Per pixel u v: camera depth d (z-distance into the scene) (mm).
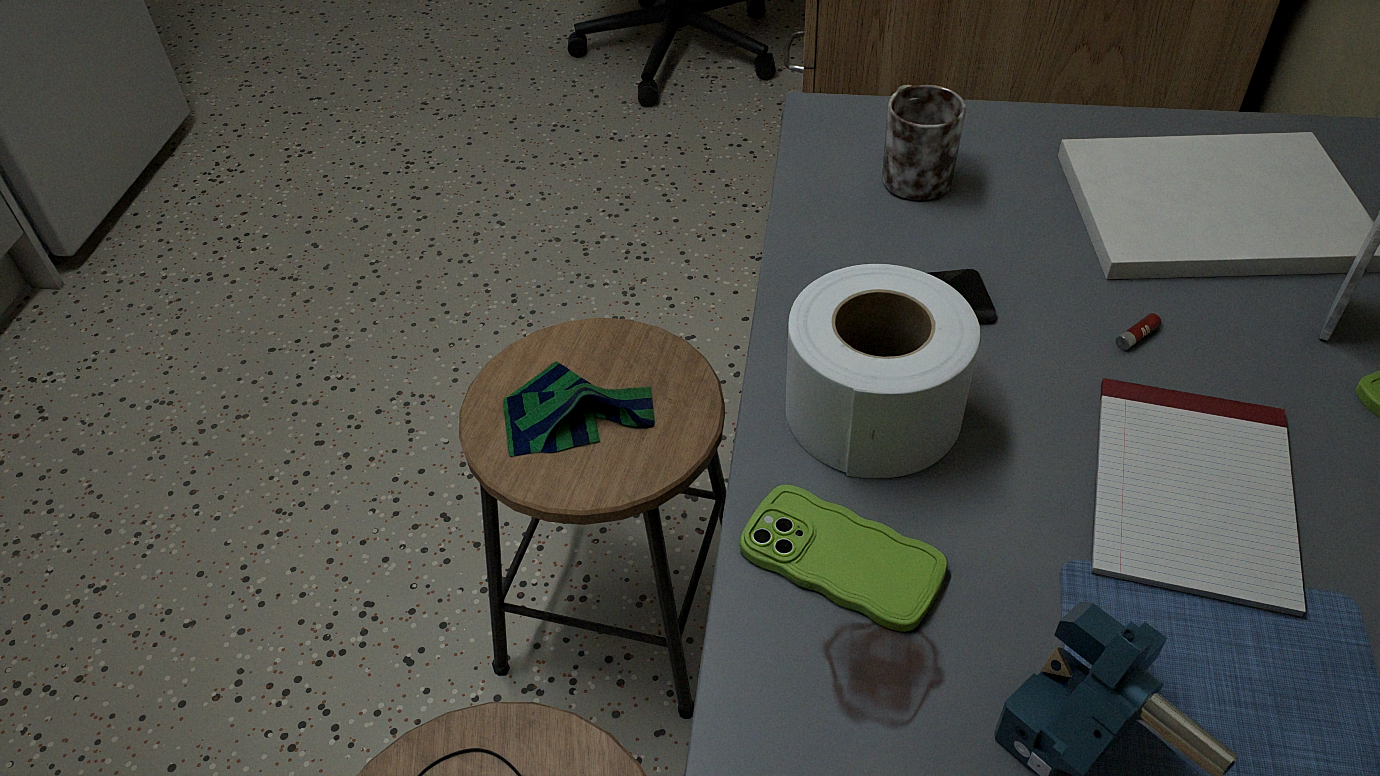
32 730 1585
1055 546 867
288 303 2209
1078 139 1209
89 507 1866
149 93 2471
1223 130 1249
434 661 1640
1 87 2039
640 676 1610
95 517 1850
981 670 796
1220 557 843
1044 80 1698
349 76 2807
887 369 860
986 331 1037
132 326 2178
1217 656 795
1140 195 1136
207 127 2666
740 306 2156
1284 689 775
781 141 1265
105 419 2006
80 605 1730
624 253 2280
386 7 3054
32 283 2260
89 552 1801
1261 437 925
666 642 1467
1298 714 762
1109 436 932
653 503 1268
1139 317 1043
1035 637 813
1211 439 926
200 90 2785
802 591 847
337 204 2433
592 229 2339
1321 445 928
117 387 2062
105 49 2314
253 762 1540
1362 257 938
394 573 1751
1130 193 1139
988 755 752
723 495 1622
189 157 2580
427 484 1874
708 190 2420
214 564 1775
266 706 1599
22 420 2012
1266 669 786
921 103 1173
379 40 2929
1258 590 822
